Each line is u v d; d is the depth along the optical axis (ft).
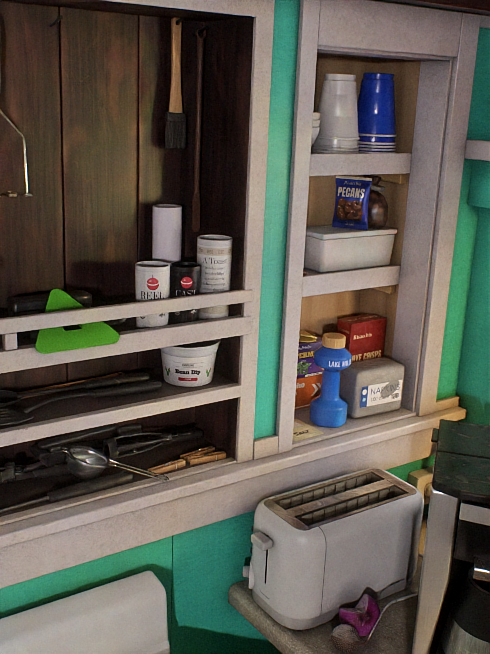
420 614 4.048
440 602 4.002
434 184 5.143
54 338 3.855
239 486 4.743
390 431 5.306
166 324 4.276
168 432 4.947
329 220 5.530
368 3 4.399
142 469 4.440
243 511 4.813
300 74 4.263
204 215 4.678
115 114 4.266
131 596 4.249
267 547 4.464
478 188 5.243
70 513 4.099
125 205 4.435
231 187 4.410
